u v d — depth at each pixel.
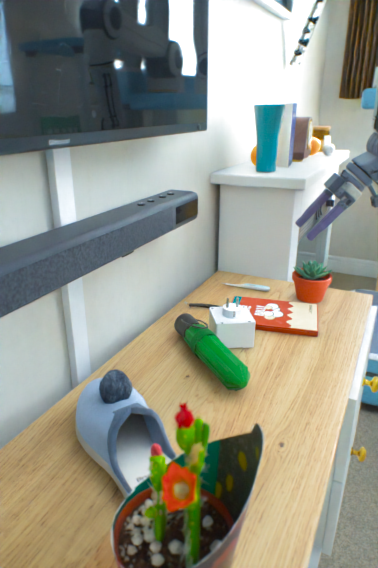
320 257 1.850
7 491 0.533
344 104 2.345
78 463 0.574
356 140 2.377
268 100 1.565
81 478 0.550
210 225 1.270
